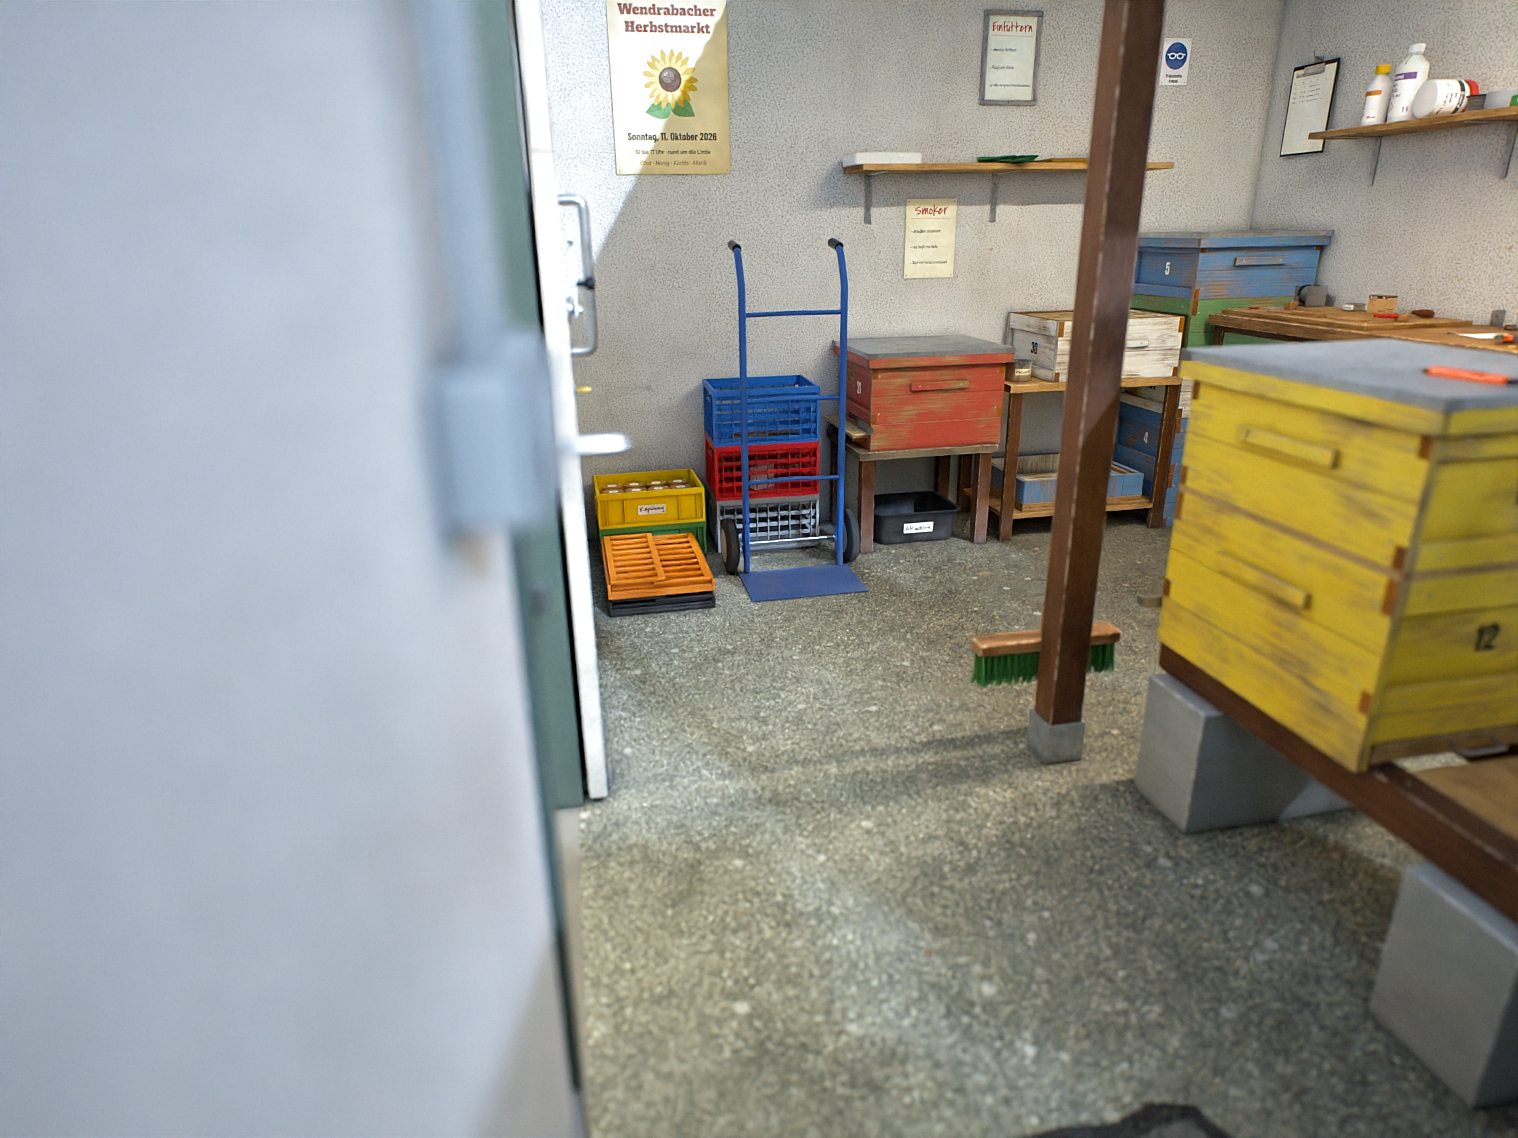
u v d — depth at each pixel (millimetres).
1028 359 3535
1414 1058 1373
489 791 483
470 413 383
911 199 3564
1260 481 1600
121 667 117
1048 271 3777
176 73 151
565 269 3400
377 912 234
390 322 318
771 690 2500
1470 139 2926
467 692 432
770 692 2490
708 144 3353
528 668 774
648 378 3594
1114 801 1995
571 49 3169
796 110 3379
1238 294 3499
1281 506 1557
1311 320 3022
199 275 154
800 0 3262
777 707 2411
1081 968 1550
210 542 149
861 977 1539
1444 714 1449
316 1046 179
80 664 108
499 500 397
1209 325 3515
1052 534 2025
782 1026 1448
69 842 103
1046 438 4027
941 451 3447
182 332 145
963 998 1494
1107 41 1680
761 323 3611
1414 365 1494
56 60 114
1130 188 1728
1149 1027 1434
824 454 3844
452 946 336
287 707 179
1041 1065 1373
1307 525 1504
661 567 3067
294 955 171
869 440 3402
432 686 340
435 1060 289
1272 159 3735
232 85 178
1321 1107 1300
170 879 126
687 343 3579
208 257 158
